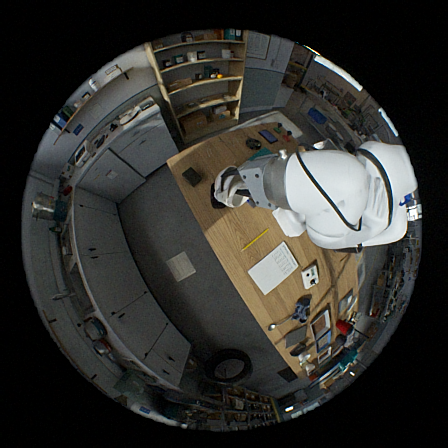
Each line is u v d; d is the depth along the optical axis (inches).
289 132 18.42
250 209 19.66
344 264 18.53
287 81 58.62
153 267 54.27
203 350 49.54
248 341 50.14
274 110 64.29
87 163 22.72
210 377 28.12
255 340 50.13
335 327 16.74
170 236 55.58
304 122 63.70
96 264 27.10
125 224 56.27
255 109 61.96
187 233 55.67
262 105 58.48
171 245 55.22
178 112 38.59
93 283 22.04
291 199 4.37
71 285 18.39
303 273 17.92
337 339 14.85
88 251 25.41
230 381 24.45
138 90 18.72
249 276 18.73
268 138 20.49
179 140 60.64
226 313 52.16
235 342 50.19
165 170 58.71
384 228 2.00
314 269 17.47
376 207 2.17
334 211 2.91
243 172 6.25
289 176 3.95
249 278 18.70
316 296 18.09
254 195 7.22
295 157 3.72
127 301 32.71
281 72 23.35
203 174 20.25
